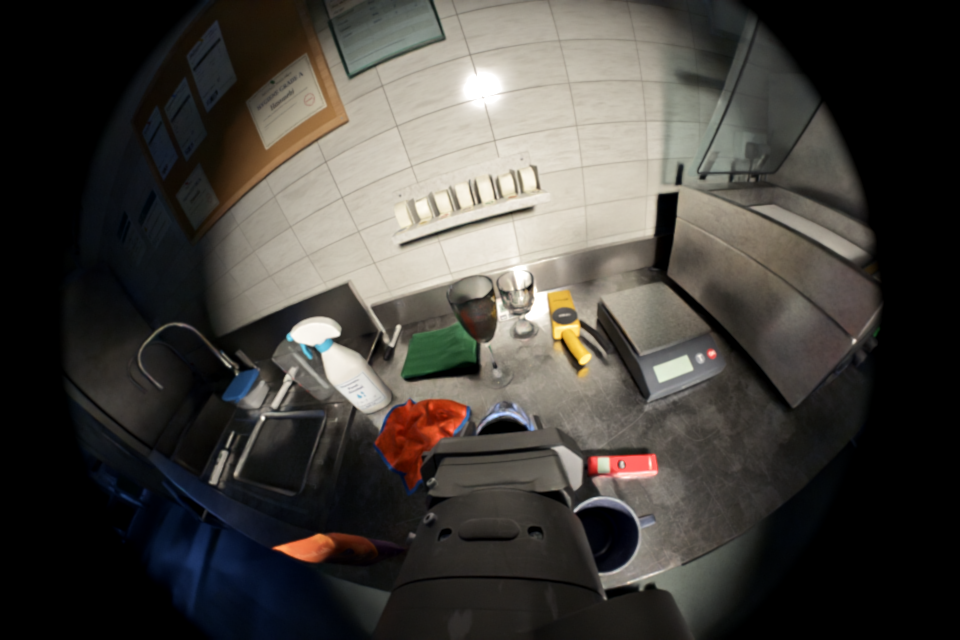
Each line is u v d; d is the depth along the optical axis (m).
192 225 0.467
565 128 0.417
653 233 0.563
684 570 0.422
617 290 0.576
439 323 0.692
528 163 0.466
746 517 0.134
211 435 0.719
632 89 0.337
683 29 0.204
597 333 0.455
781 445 0.163
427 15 0.255
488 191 0.450
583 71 0.330
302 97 0.334
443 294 0.671
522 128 0.423
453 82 0.361
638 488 0.244
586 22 0.254
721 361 0.294
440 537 0.069
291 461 0.429
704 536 0.151
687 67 0.266
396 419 0.462
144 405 0.601
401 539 0.276
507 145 0.449
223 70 0.232
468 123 0.418
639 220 0.543
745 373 0.278
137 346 0.630
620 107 0.369
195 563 0.601
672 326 0.360
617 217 0.543
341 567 0.241
